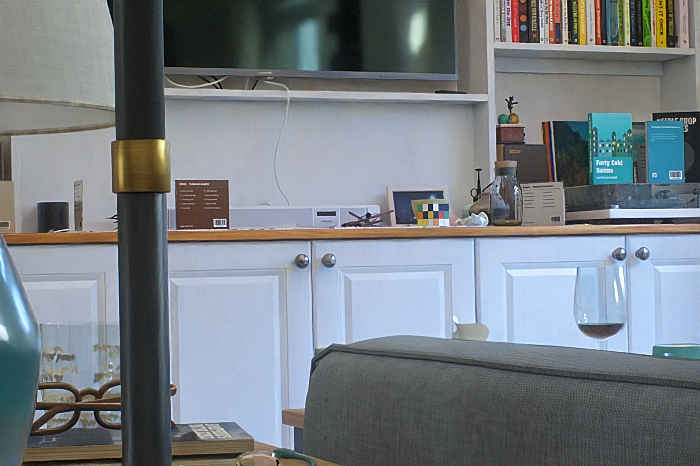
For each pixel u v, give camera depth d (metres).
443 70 4.661
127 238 0.700
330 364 1.405
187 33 4.381
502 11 4.658
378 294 4.147
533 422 1.067
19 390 0.996
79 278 3.868
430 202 4.314
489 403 1.125
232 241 4.026
